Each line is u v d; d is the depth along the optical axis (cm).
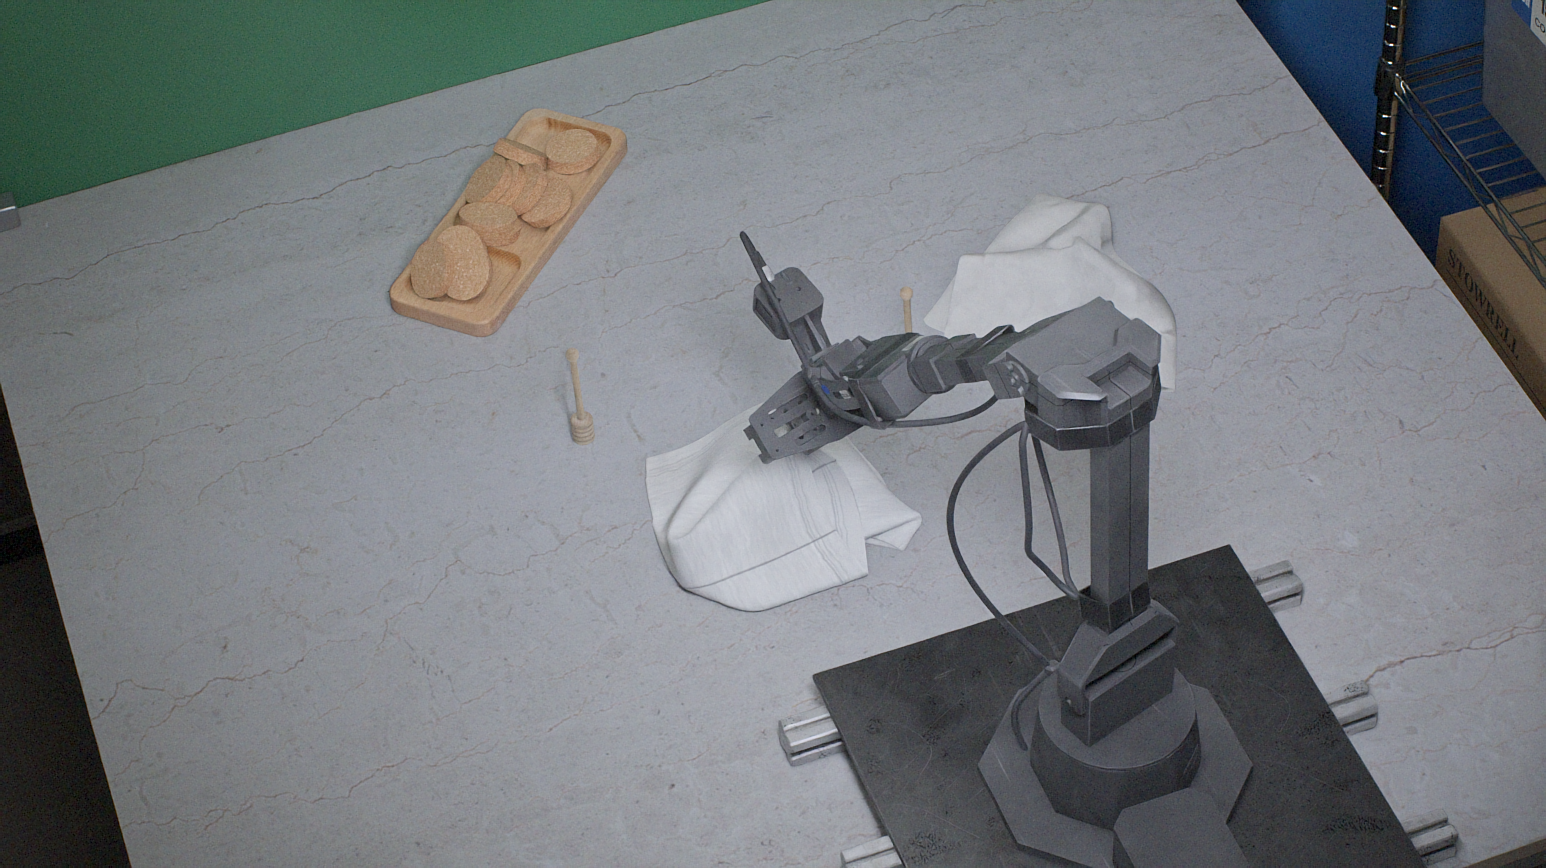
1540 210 367.6
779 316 267.9
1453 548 283.0
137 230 320.7
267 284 314.2
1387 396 296.0
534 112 326.4
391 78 329.6
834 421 272.9
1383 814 259.2
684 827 266.8
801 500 284.1
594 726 274.6
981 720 268.1
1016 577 283.4
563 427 298.8
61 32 311.4
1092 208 309.7
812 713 270.4
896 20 336.5
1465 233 365.6
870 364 258.1
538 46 333.3
